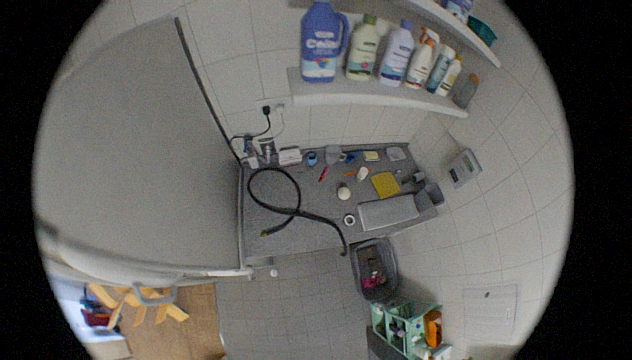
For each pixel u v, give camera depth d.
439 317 0.539
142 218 0.194
